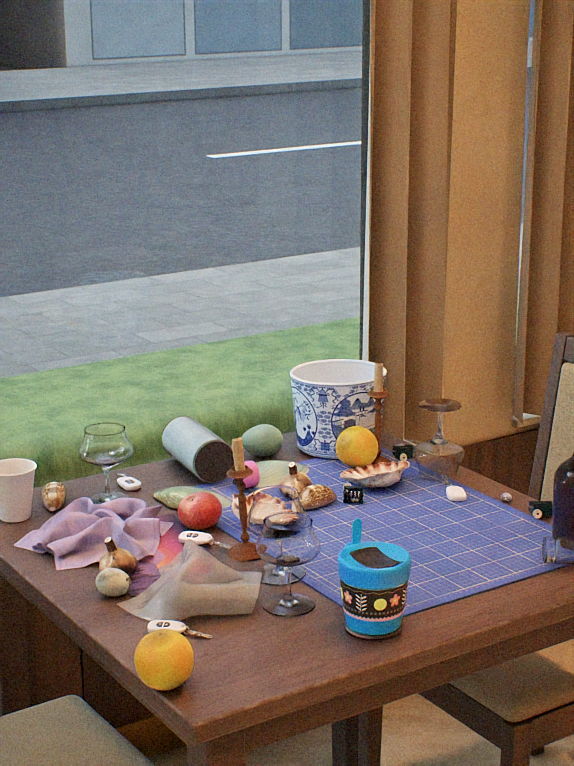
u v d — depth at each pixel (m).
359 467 2.533
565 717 2.438
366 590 1.906
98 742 2.240
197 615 2.014
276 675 1.847
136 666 1.799
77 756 2.202
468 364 3.293
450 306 3.220
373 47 2.829
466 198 3.170
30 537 2.268
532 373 3.332
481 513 2.361
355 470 2.529
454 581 2.109
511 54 3.141
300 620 1.997
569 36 3.095
